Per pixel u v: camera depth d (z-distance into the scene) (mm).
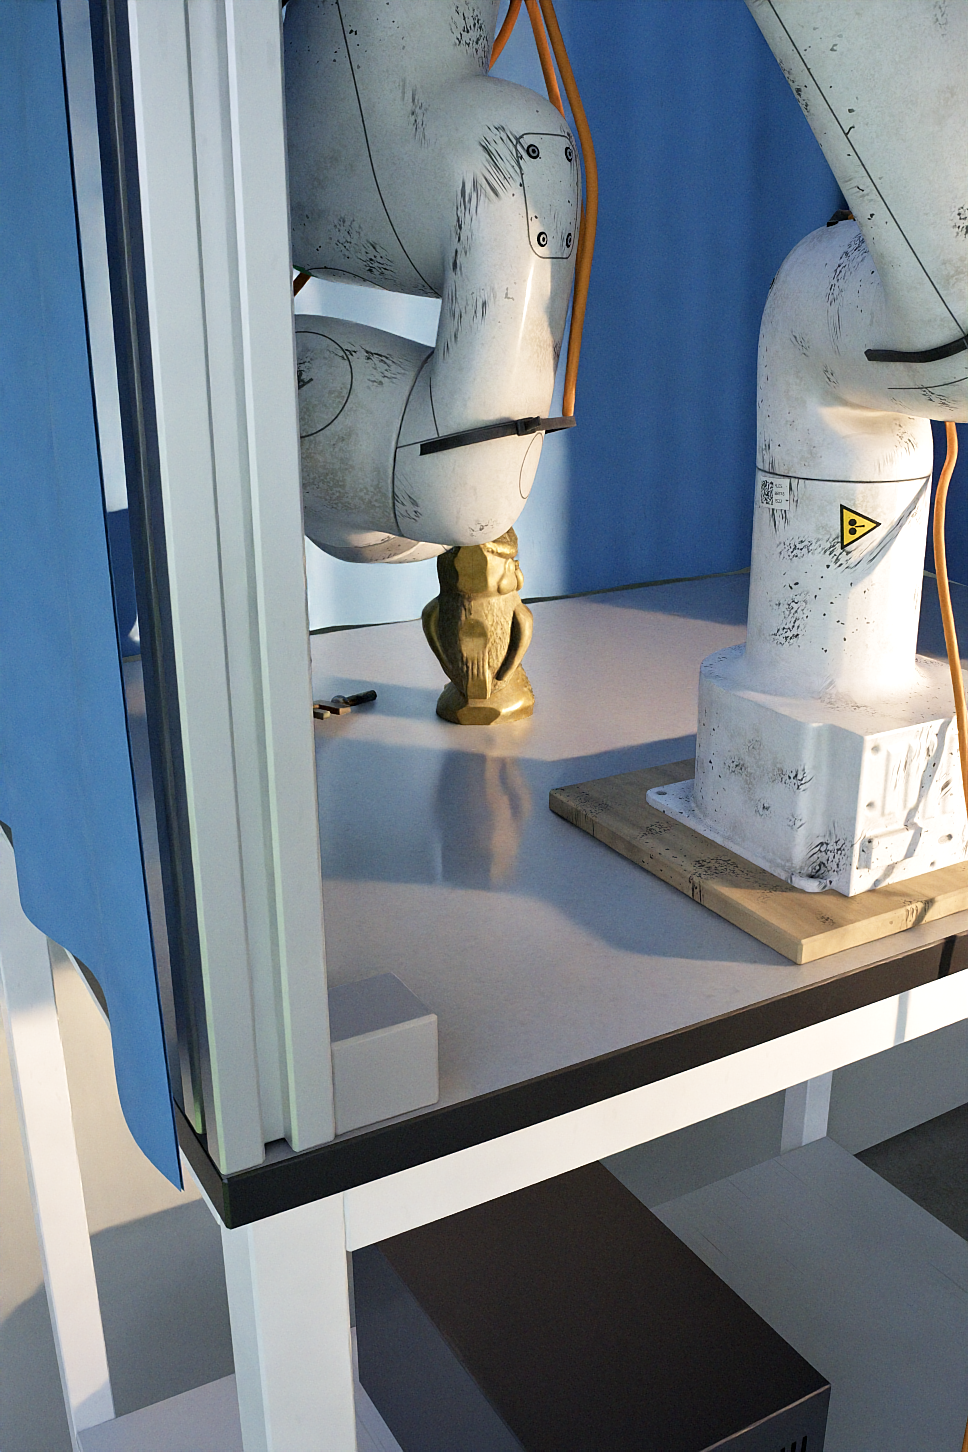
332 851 667
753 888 598
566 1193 1110
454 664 837
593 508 1162
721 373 1187
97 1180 1224
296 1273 467
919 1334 1198
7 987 960
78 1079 1185
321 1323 479
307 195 486
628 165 1090
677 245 1131
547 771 770
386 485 505
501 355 483
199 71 338
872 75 428
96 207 897
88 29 862
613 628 1066
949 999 610
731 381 1194
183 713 377
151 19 321
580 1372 926
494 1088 476
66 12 852
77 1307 1065
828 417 585
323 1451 498
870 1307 1232
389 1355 1069
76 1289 1060
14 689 544
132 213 341
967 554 1197
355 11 465
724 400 1197
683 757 790
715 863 624
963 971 609
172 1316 1310
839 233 563
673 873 623
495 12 494
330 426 498
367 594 1074
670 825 666
